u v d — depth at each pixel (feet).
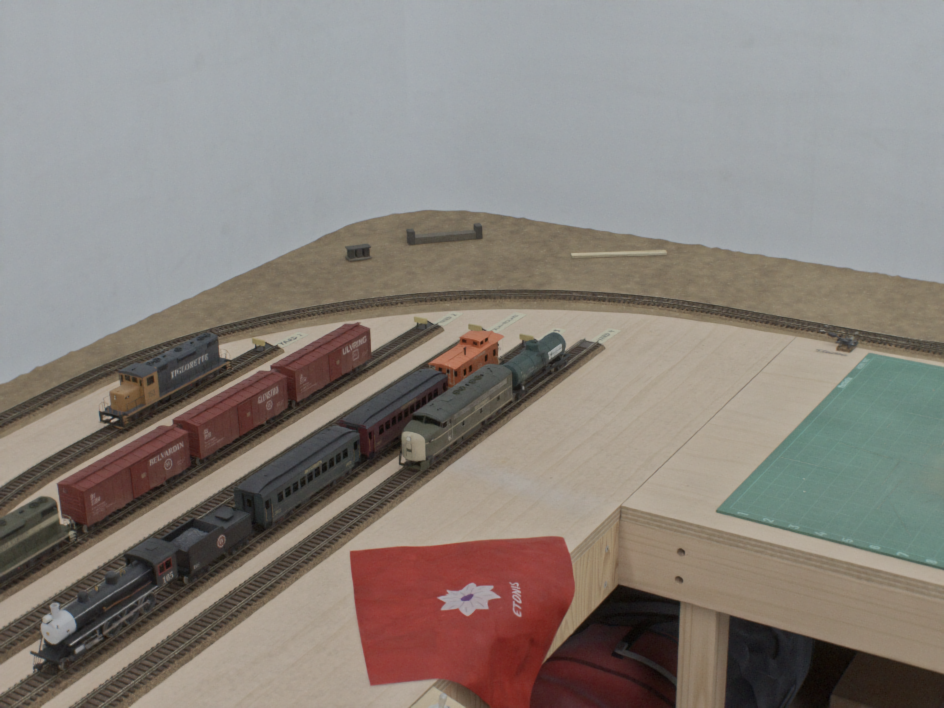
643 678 5.426
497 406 5.168
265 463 4.922
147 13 5.922
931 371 5.574
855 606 4.359
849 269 6.649
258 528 4.523
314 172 7.085
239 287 6.599
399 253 6.999
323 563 4.367
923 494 4.672
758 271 6.670
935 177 6.316
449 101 7.382
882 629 4.339
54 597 4.167
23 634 4.000
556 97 7.120
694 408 5.330
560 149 7.206
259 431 5.161
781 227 6.756
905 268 6.521
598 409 5.338
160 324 6.194
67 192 5.726
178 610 4.141
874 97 6.333
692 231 6.993
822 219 6.642
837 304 6.264
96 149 5.818
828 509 4.593
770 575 4.473
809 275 6.608
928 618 4.249
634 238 7.137
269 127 6.727
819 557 4.365
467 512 4.641
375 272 6.752
